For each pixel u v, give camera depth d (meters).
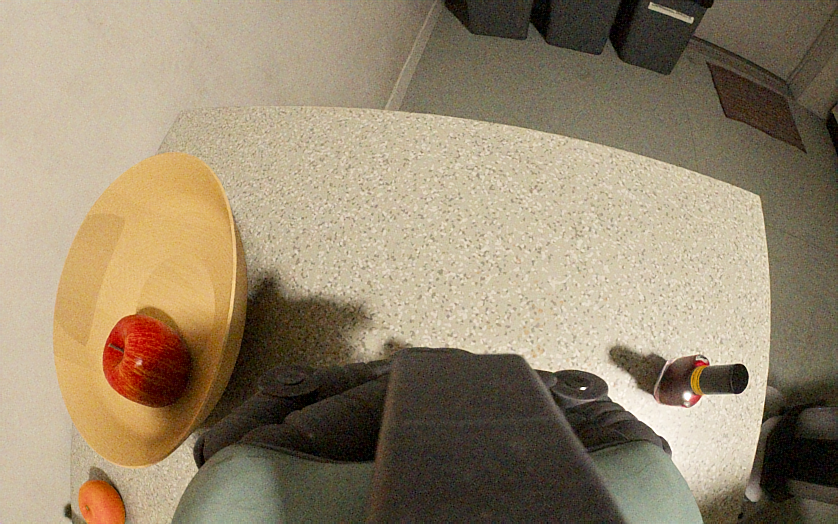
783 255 0.879
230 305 0.189
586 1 1.019
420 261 0.264
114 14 0.227
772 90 1.115
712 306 0.222
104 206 0.254
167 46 0.327
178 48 0.346
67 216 0.255
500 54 1.306
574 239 0.255
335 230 0.282
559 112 1.173
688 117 1.114
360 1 0.775
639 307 0.232
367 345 0.248
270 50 0.535
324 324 0.257
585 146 0.281
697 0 0.777
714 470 0.178
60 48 0.178
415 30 1.233
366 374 0.080
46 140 0.203
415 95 1.271
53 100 0.196
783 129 1.040
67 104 0.217
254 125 0.338
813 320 0.773
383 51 1.010
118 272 0.276
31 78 0.158
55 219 0.238
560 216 0.263
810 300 0.800
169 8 0.300
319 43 0.674
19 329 0.194
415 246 0.269
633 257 0.245
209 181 0.240
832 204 0.888
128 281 0.279
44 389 0.223
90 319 0.249
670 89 1.169
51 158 0.216
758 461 0.575
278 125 0.332
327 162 0.306
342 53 0.782
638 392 0.212
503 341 0.238
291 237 0.285
